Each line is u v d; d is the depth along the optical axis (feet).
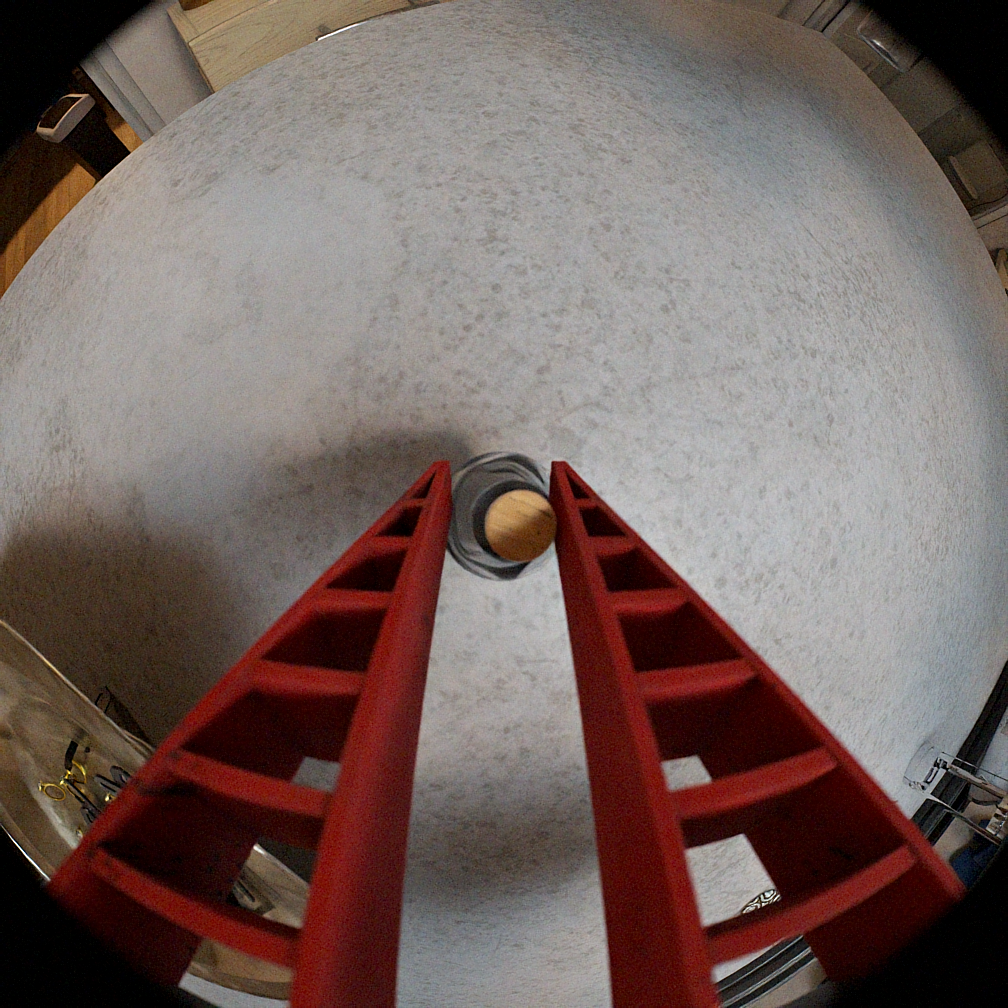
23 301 0.462
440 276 0.598
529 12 0.613
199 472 0.554
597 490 0.627
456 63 0.593
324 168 0.569
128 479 0.533
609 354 0.629
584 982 0.647
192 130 0.520
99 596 0.521
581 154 0.625
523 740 0.617
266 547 0.569
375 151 0.580
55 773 0.369
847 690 0.710
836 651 0.700
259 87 0.537
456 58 0.593
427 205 0.594
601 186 0.630
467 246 0.602
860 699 0.720
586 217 0.626
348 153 0.574
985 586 0.832
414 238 0.592
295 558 0.575
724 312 0.657
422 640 0.215
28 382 0.481
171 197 0.525
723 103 0.675
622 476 0.632
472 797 0.607
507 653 0.613
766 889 0.712
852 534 0.700
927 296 0.771
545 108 0.617
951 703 0.818
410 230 0.591
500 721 0.612
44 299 0.478
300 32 0.742
